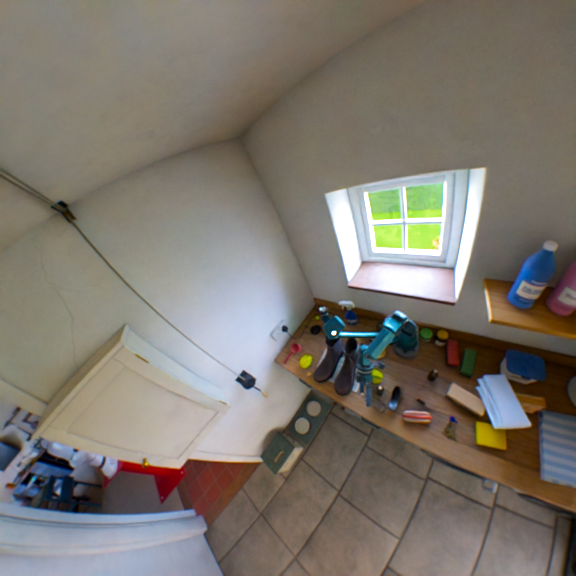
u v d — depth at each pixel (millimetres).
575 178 147
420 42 189
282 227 1042
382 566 404
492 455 319
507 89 154
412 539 470
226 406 707
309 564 515
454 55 172
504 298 383
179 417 542
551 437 227
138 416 425
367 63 285
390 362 815
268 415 1211
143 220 508
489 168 290
